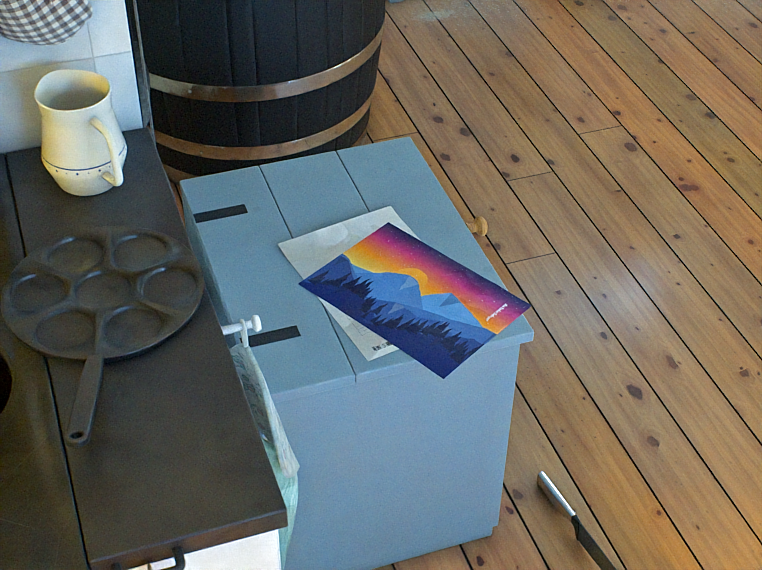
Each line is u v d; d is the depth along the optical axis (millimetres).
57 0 1474
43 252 1472
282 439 1502
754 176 2983
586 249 2769
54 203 1565
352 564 2067
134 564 1178
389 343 1792
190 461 1247
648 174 2985
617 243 2786
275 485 1225
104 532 1180
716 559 2138
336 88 2759
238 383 1330
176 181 2926
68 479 1229
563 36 3477
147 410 1299
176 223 1537
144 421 1287
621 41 3459
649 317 2601
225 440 1269
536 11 3583
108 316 1391
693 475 2279
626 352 2525
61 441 1267
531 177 2972
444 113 3177
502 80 3299
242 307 1849
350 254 1941
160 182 1601
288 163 2126
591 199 2908
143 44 2635
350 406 1801
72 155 1522
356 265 1922
